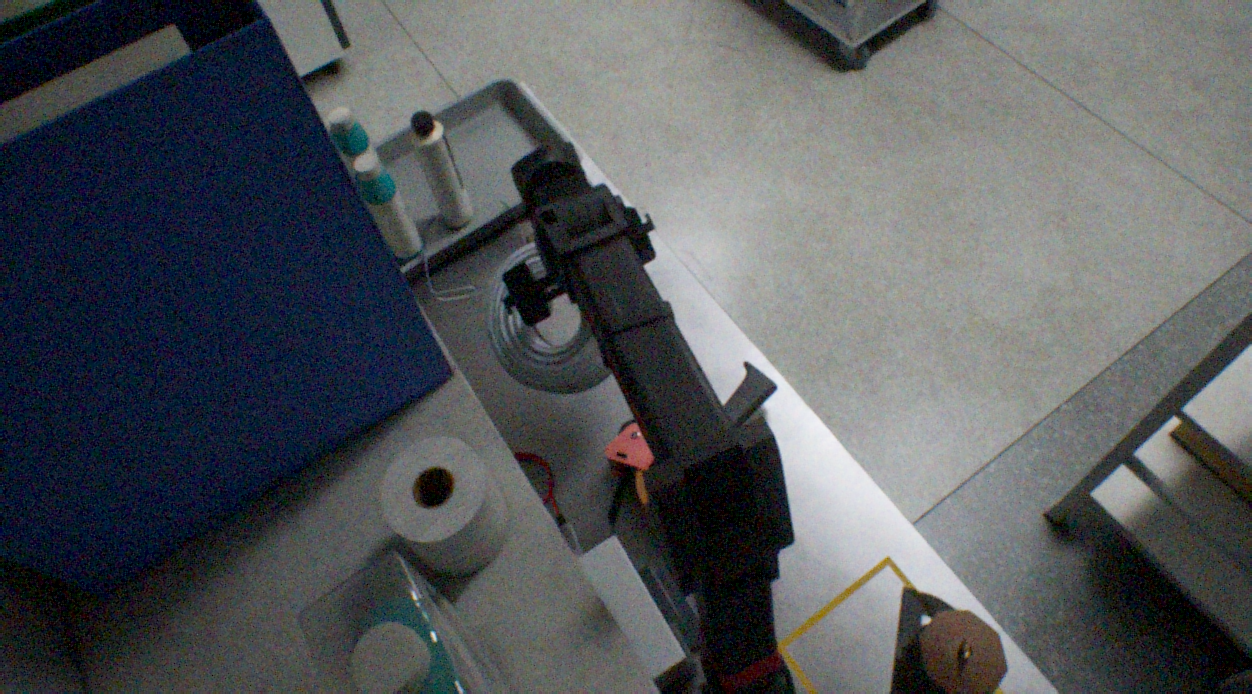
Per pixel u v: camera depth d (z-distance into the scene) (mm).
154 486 512
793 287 2158
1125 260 2109
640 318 562
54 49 378
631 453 934
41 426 431
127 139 357
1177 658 1611
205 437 509
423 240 1205
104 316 409
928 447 1891
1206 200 2185
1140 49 2502
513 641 517
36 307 384
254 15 404
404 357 575
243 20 420
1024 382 1954
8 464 435
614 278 589
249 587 551
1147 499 1643
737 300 2152
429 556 511
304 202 435
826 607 883
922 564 898
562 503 973
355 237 473
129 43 395
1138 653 1622
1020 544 1755
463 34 2829
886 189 2303
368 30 2888
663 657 748
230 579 555
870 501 941
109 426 458
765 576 561
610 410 1033
